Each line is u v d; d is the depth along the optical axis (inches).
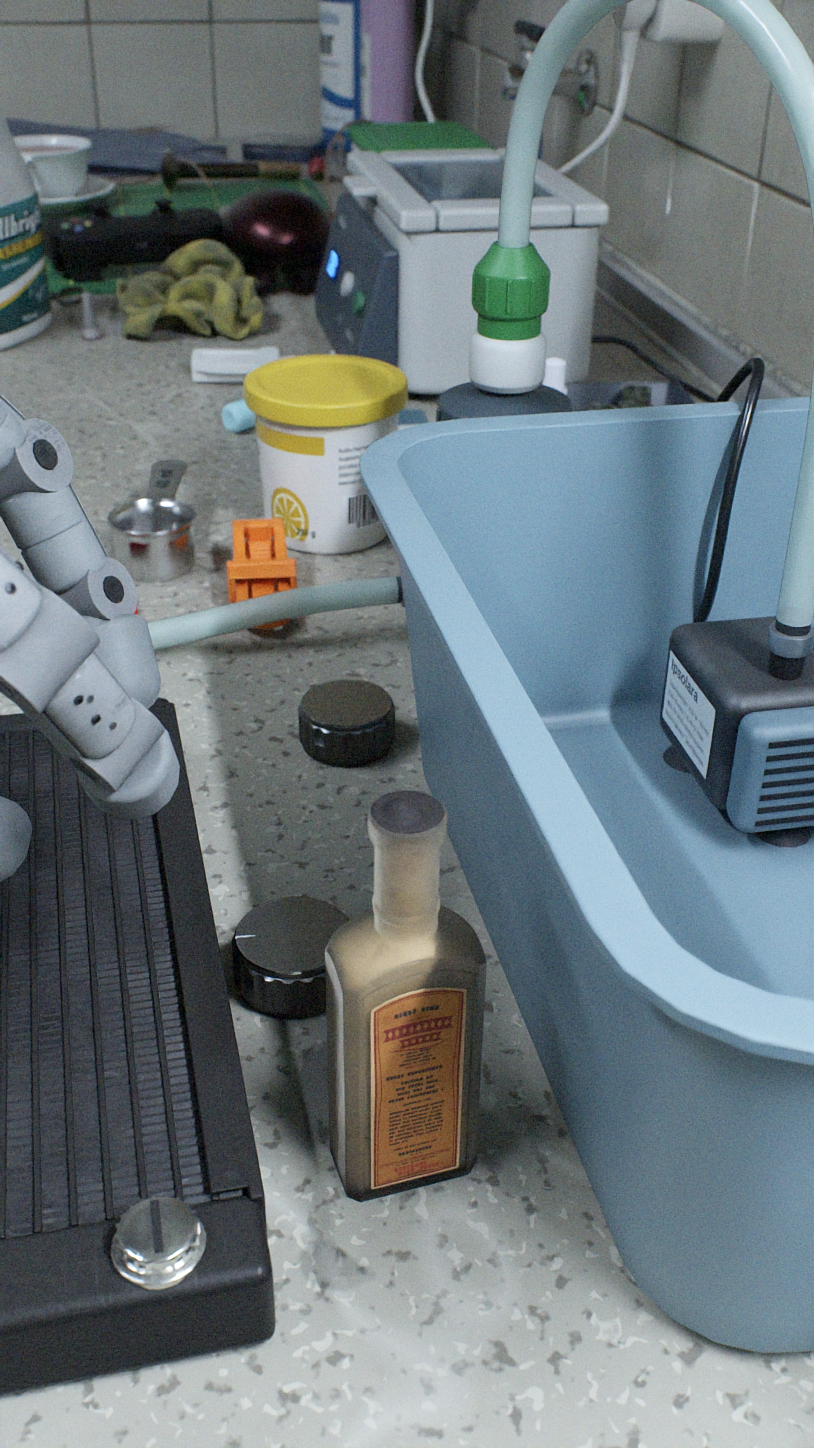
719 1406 13.13
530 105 21.08
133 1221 13.10
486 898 18.18
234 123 72.64
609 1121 13.63
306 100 72.74
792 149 34.20
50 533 15.29
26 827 15.54
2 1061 15.36
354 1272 14.34
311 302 45.69
